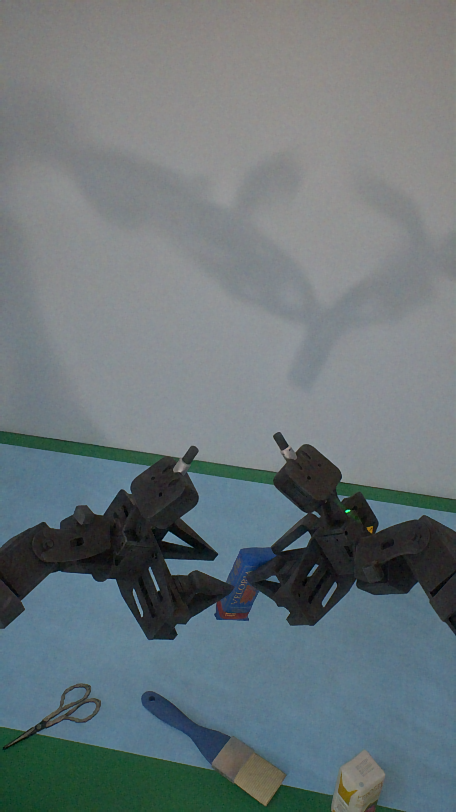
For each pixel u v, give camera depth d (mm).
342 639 1104
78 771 940
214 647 1087
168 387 1329
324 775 944
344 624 1126
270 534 1267
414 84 975
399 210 1071
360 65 974
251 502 1327
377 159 1037
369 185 1059
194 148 1076
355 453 1333
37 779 931
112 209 1154
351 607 1151
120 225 1167
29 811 901
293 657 1078
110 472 1379
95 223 1173
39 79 1063
